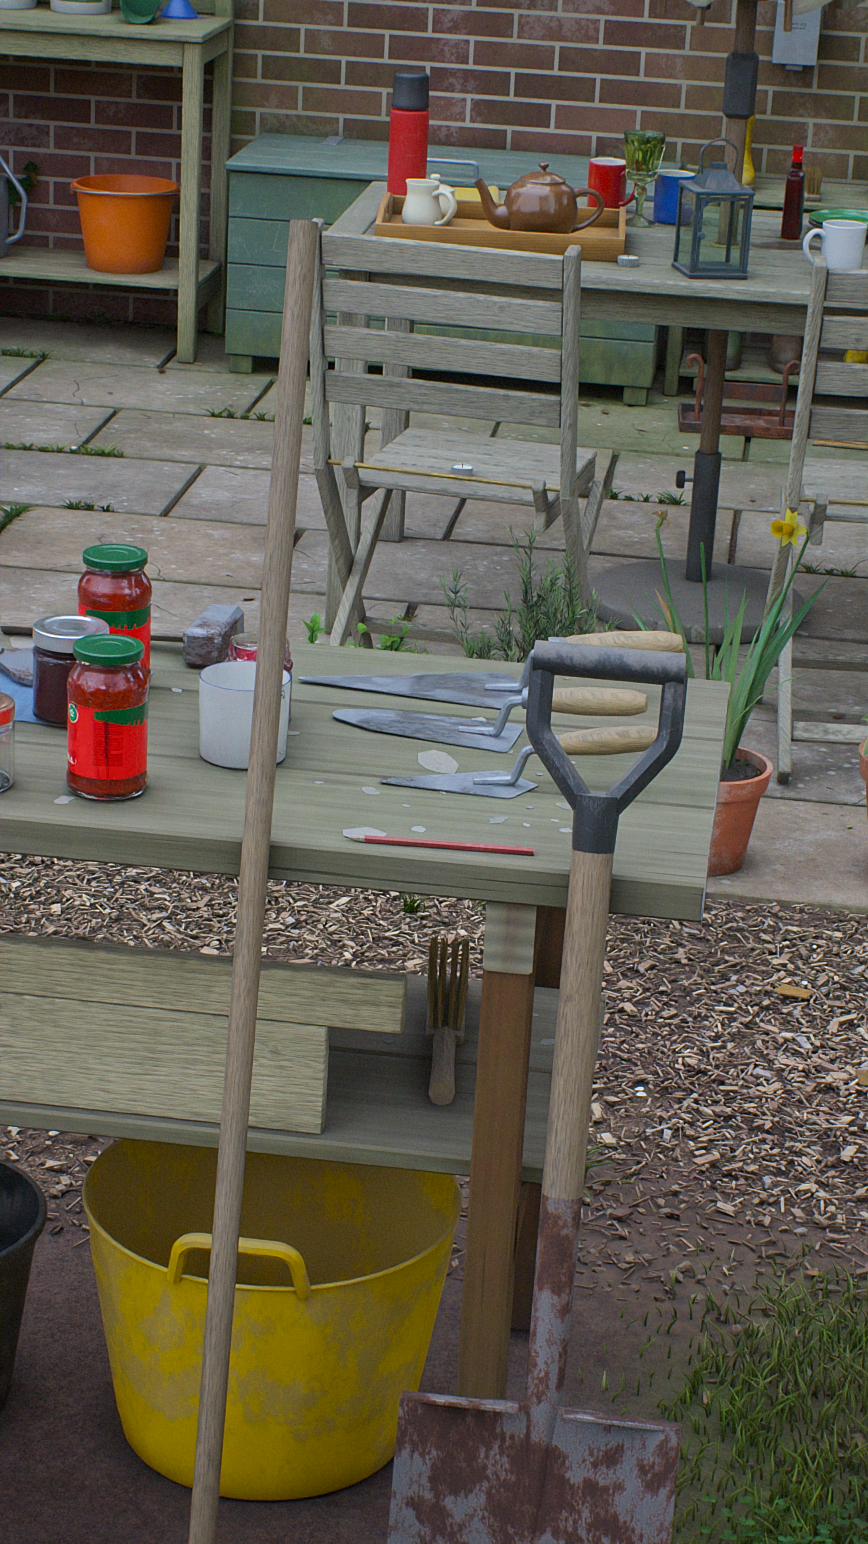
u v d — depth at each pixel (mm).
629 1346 3388
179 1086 2877
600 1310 3456
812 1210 3721
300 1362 2973
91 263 7857
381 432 6251
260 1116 2877
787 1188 3761
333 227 5672
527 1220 3353
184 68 7505
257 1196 3305
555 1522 2674
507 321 4828
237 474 6782
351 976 2815
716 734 3000
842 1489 3124
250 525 6397
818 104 7754
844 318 4809
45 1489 3068
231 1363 2972
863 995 4305
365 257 4839
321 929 4421
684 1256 3591
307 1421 3015
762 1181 3760
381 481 5090
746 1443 3221
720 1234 3642
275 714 2641
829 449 7276
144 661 3012
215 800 2761
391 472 5148
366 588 6012
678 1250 3604
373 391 4964
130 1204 3214
